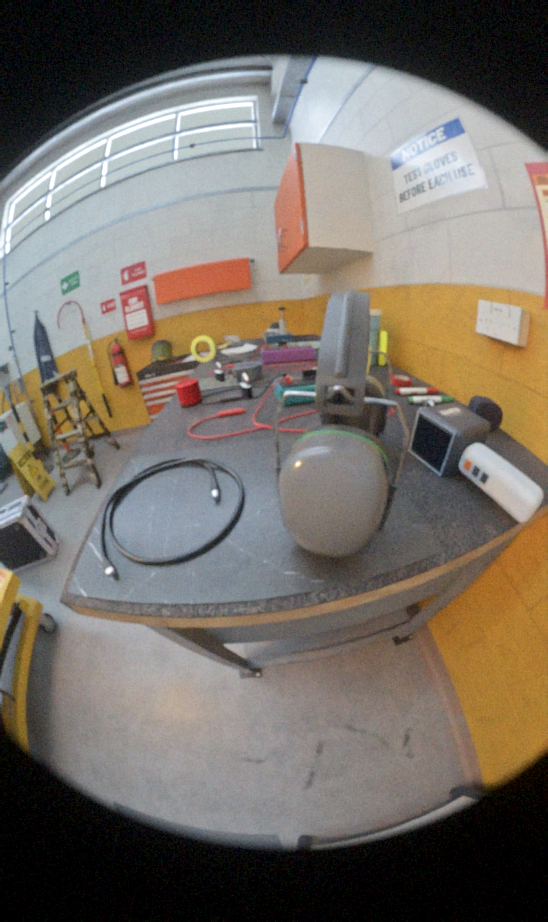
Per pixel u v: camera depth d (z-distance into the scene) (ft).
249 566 0.649
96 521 0.794
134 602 0.526
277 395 1.662
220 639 1.407
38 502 4.884
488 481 0.688
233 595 0.570
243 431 1.330
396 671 2.013
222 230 4.923
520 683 0.605
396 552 0.643
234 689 1.996
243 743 1.327
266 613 0.553
